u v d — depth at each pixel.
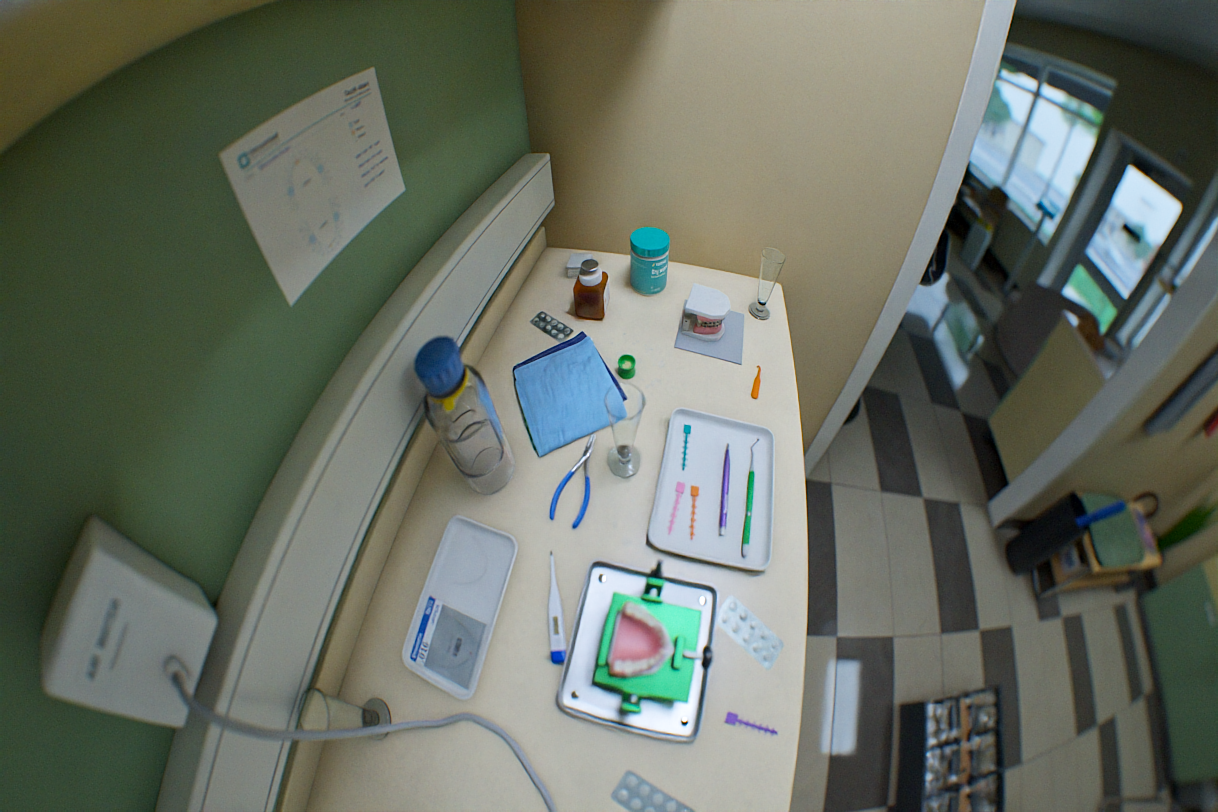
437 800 0.253
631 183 0.710
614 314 0.703
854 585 1.161
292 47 0.166
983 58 0.276
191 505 0.153
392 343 0.354
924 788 0.549
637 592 0.410
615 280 0.769
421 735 0.298
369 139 0.301
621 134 0.639
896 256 0.619
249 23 0.116
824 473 1.465
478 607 0.396
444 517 0.468
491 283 0.555
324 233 0.277
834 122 0.498
